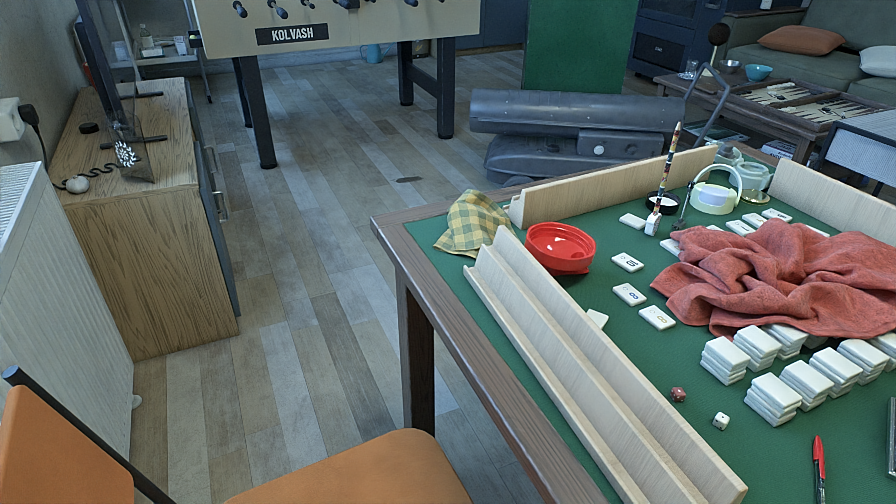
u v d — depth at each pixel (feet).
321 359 5.441
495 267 2.349
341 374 5.271
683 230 2.627
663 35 12.637
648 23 12.969
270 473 4.365
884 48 9.036
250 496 2.633
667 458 1.550
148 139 5.432
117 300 4.978
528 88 10.848
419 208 3.039
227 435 4.671
